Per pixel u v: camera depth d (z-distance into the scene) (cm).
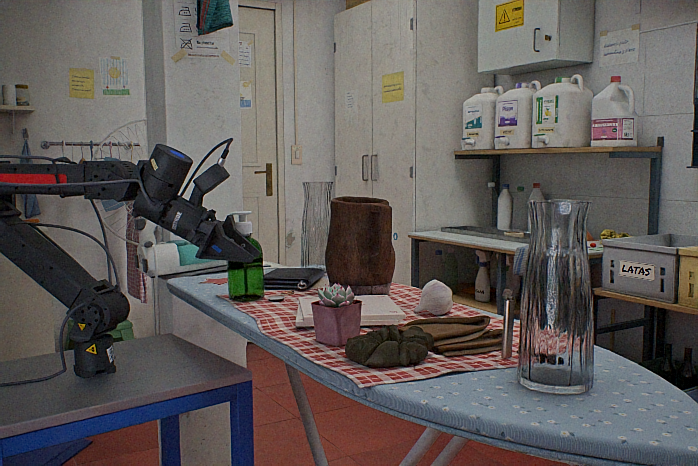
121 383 106.7
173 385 105.6
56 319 358.1
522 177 362.0
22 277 311.4
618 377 77.6
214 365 115.8
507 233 317.7
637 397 71.1
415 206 355.3
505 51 333.5
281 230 419.0
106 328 108.8
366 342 83.2
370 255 120.0
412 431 279.6
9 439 90.2
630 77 300.8
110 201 215.4
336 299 90.4
